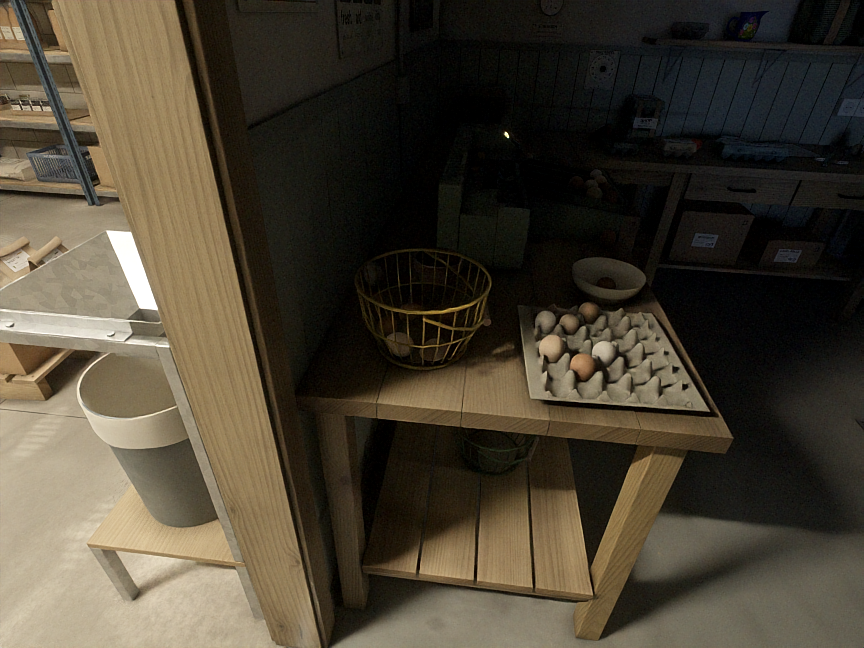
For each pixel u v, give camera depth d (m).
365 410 0.833
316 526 1.017
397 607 1.302
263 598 1.086
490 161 1.274
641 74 2.594
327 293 1.003
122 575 1.243
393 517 1.263
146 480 1.075
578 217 1.407
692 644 1.247
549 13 2.472
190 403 0.767
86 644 1.205
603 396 0.801
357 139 1.136
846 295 2.562
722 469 1.736
